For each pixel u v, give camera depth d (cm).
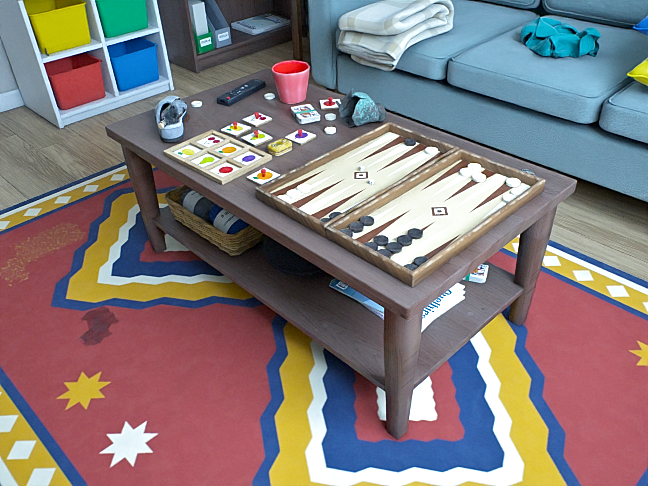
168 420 141.9
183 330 165.7
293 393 146.8
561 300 169.9
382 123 165.9
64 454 135.8
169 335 164.4
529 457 130.8
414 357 121.7
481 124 214.4
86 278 185.6
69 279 185.5
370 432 137.1
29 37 250.5
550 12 238.4
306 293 155.9
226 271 164.4
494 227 124.7
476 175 139.2
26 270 189.9
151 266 189.2
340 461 131.5
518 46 209.7
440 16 221.5
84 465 133.3
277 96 183.5
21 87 287.6
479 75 202.8
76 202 221.3
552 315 165.2
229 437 137.5
